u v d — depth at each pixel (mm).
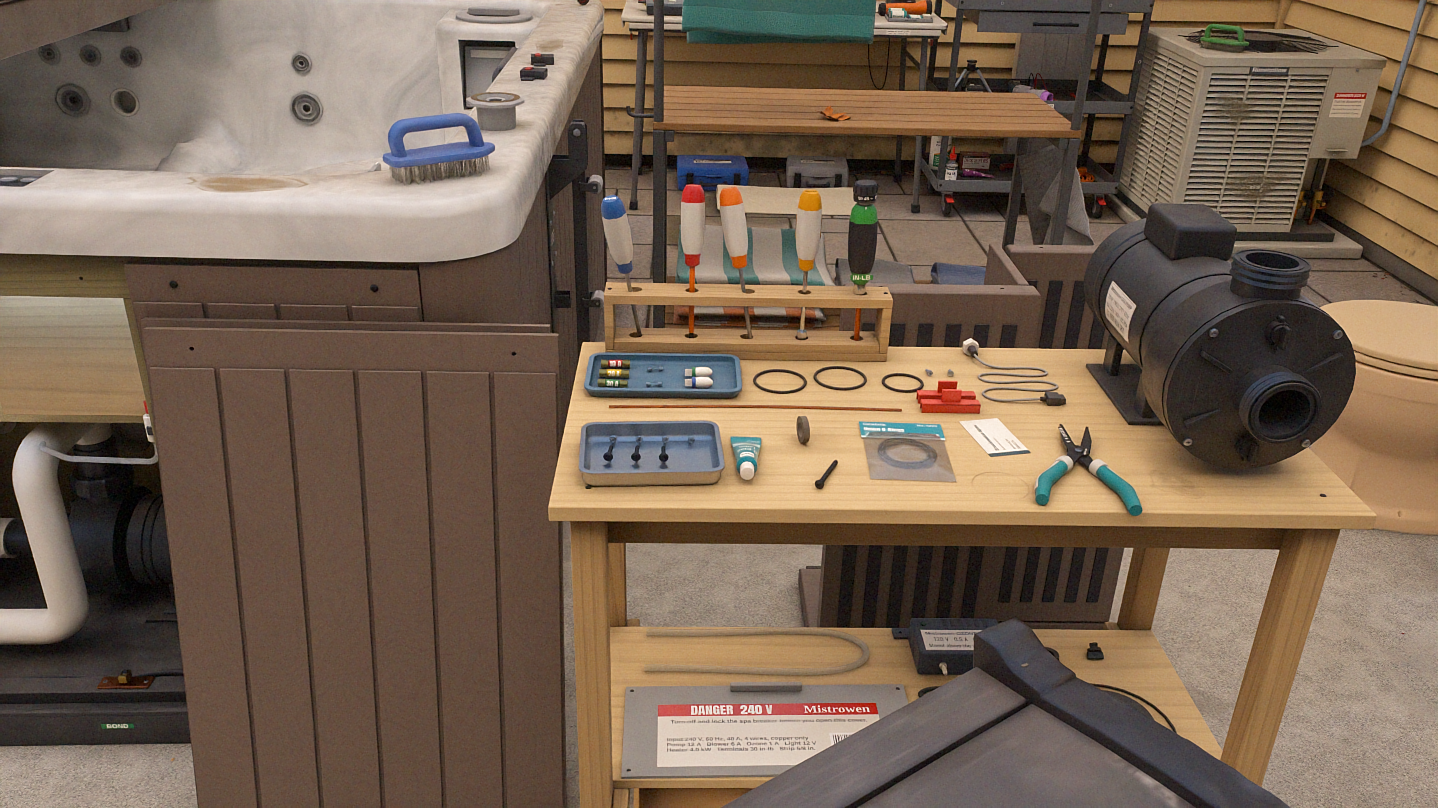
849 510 1216
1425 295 3975
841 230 4442
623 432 1332
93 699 1898
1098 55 4980
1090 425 1405
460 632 1681
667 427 1334
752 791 954
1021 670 1069
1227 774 951
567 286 2523
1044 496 1226
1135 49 4979
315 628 1670
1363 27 4369
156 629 2090
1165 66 4314
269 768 1731
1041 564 2130
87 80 3334
